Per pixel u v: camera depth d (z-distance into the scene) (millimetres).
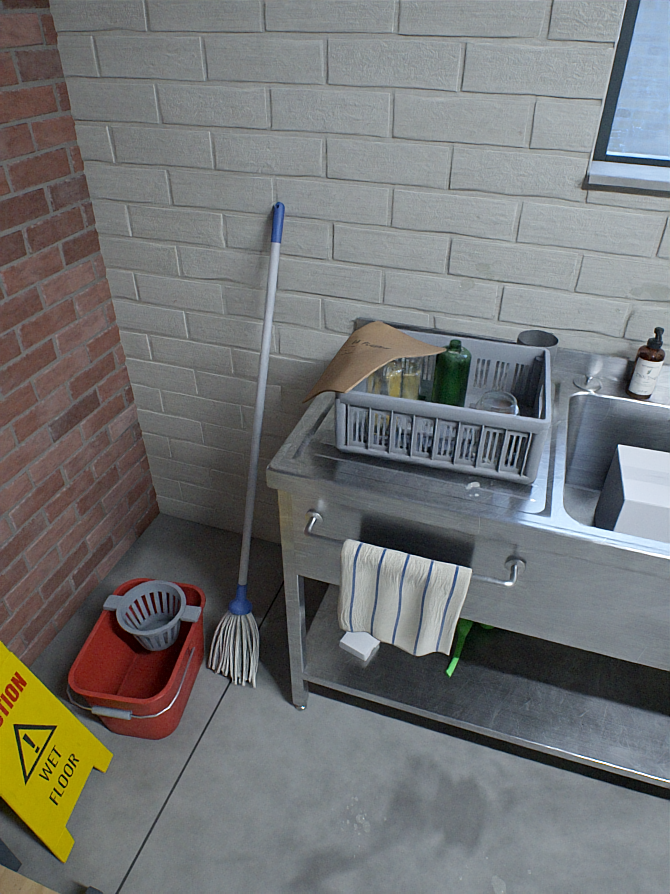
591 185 1269
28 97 1410
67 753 1440
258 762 1601
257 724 1688
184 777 1565
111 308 1863
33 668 1819
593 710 1517
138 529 2257
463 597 1112
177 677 1587
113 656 1730
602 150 1343
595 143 1340
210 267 1682
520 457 1205
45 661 1839
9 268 1465
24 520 1681
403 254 1486
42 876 1370
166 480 2261
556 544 1056
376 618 1225
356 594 1201
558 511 1088
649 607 1076
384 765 1598
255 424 1625
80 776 1475
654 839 1447
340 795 1534
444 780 1567
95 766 1535
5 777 1254
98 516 2008
